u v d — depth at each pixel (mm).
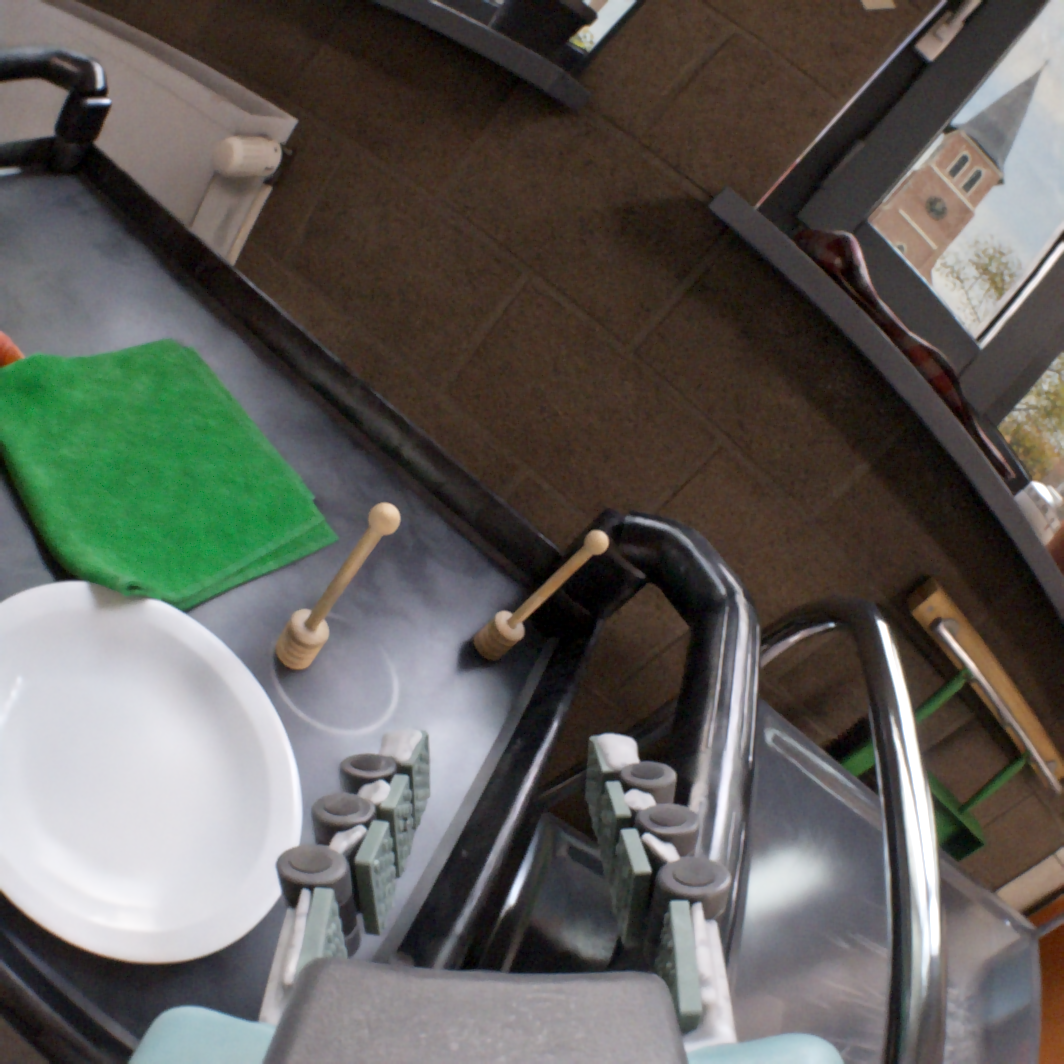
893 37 464
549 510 846
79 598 220
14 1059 217
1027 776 770
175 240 440
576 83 551
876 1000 304
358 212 752
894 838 205
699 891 100
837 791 471
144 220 440
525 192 686
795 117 556
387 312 799
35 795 160
